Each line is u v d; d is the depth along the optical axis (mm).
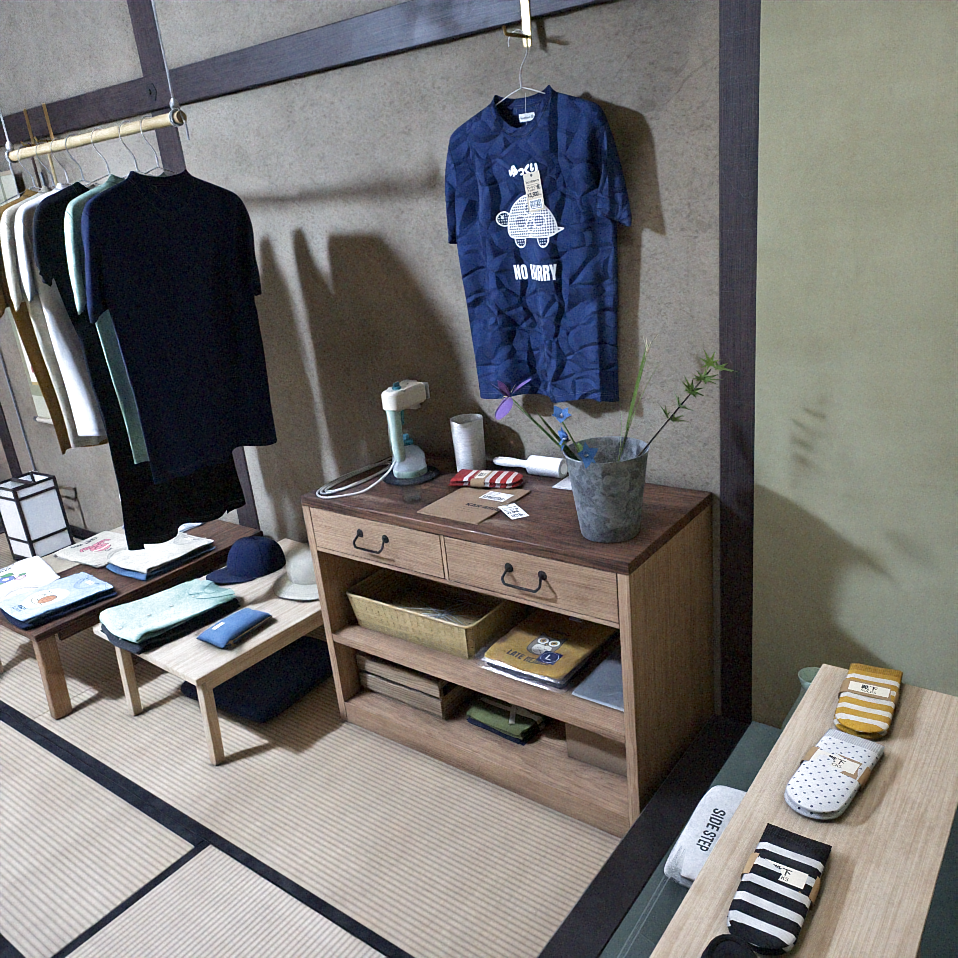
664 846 1704
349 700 2433
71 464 3972
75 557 2991
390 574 2500
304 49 2252
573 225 1890
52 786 2306
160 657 2300
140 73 2734
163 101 2671
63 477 4070
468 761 2167
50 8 2909
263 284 2709
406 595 2521
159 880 1938
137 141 2861
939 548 1647
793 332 1680
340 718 2473
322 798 2149
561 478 2159
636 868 1657
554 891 1797
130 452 2282
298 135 2403
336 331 2574
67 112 3007
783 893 997
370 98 2205
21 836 2128
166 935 1789
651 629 1781
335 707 2529
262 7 2327
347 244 2426
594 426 2115
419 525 1984
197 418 2154
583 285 1921
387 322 2431
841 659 1849
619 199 1805
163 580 2799
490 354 2124
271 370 2829
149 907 1866
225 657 2265
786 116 1560
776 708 1991
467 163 2002
